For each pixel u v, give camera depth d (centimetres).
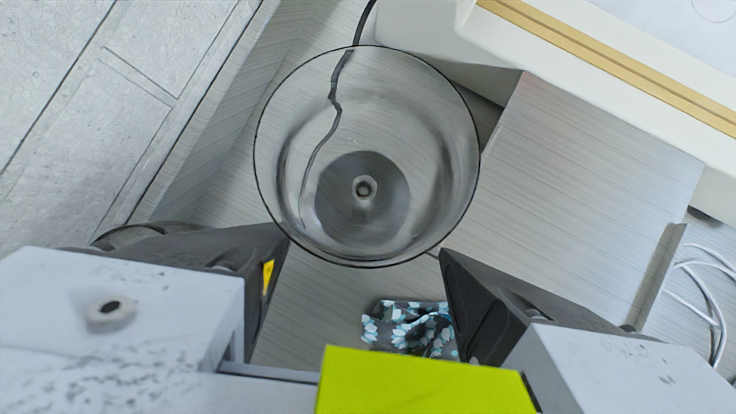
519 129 24.6
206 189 30.5
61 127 16.7
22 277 5.2
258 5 26.6
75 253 5.8
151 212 24.5
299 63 32.1
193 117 25.2
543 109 24.8
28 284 5.1
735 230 31.9
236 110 28.4
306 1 30.3
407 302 28.5
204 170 28.4
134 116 20.6
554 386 5.8
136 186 23.9
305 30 32.4
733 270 31.2
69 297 5.0
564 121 24.7
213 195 30.6
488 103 32.3
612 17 25.5
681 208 24.4
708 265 31.5
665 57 25.4
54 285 5.2
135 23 17.6
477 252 23.6
